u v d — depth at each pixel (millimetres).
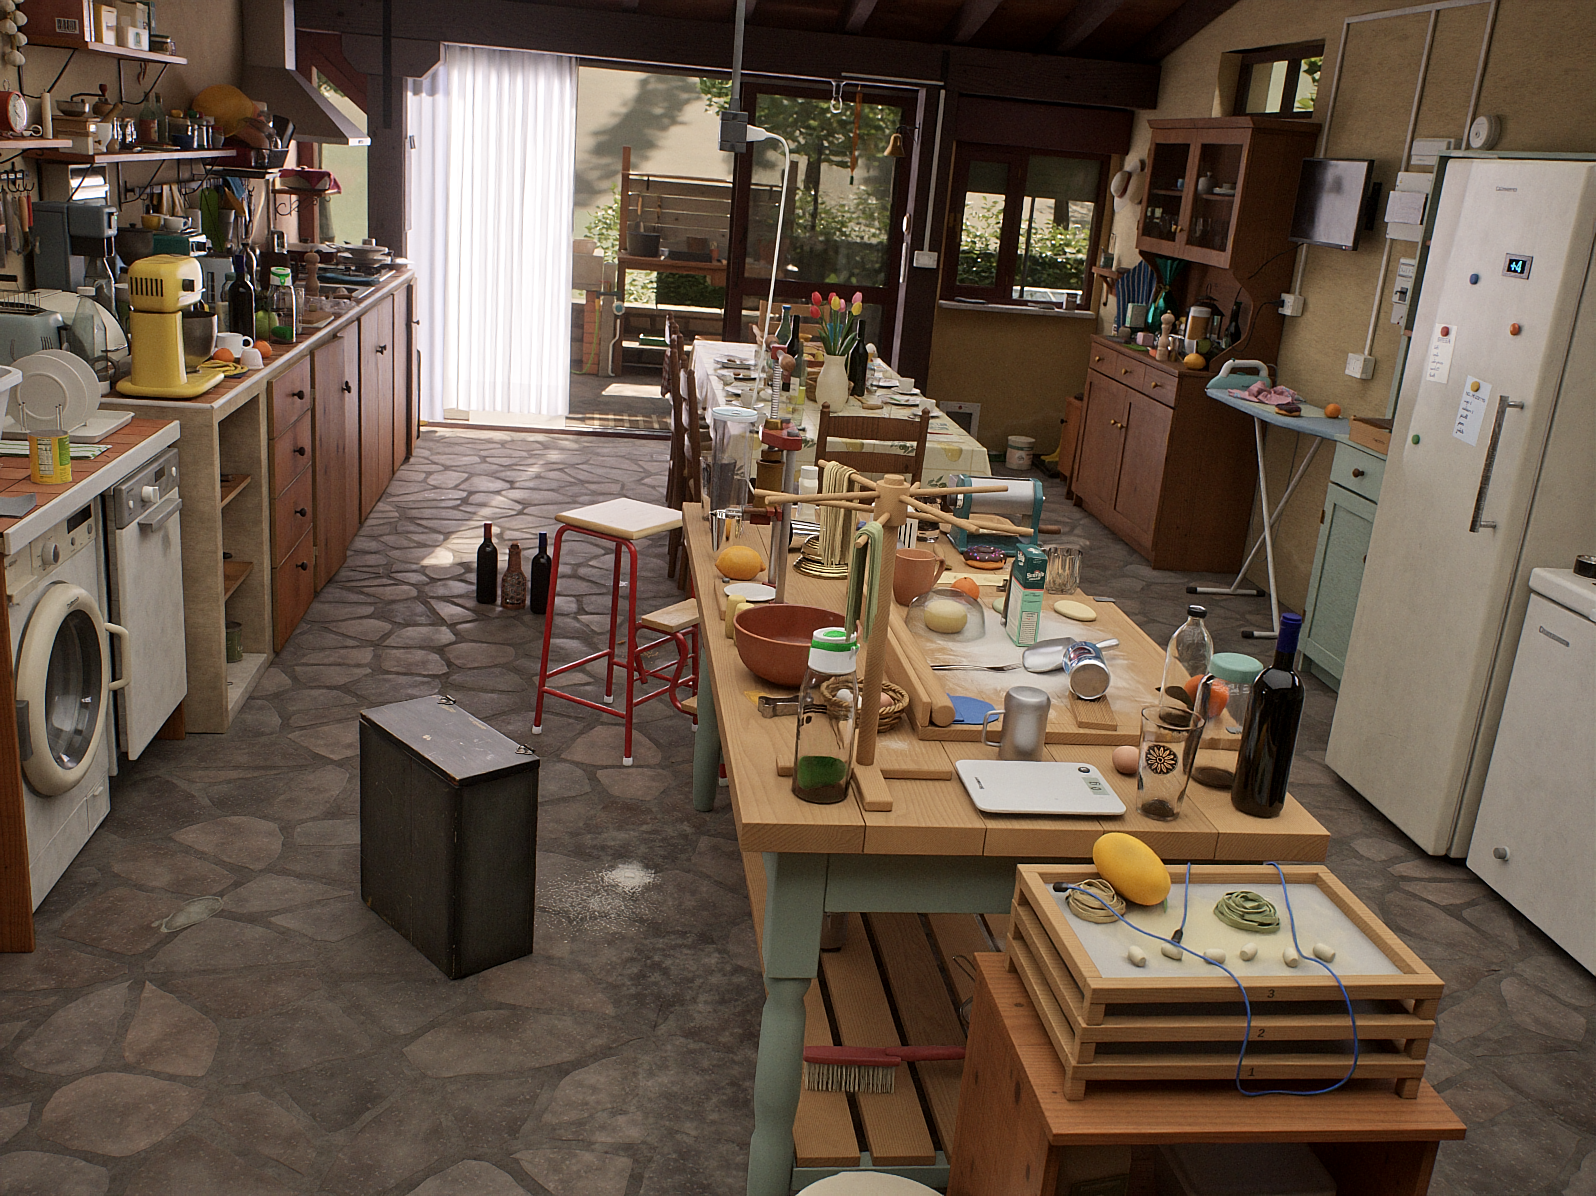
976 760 2176
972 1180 2013
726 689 2423
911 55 7629
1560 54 4517
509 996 2910
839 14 7724
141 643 3475
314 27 7236
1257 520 6449
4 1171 2326
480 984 2943
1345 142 5818
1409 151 5339
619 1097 2634
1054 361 8703
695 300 12228
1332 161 5680
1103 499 7163
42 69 4306
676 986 2995
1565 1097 2883
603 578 5700
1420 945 3425
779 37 7521
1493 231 3638
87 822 3329
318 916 3139
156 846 3371
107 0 4828
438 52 7332
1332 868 3778
